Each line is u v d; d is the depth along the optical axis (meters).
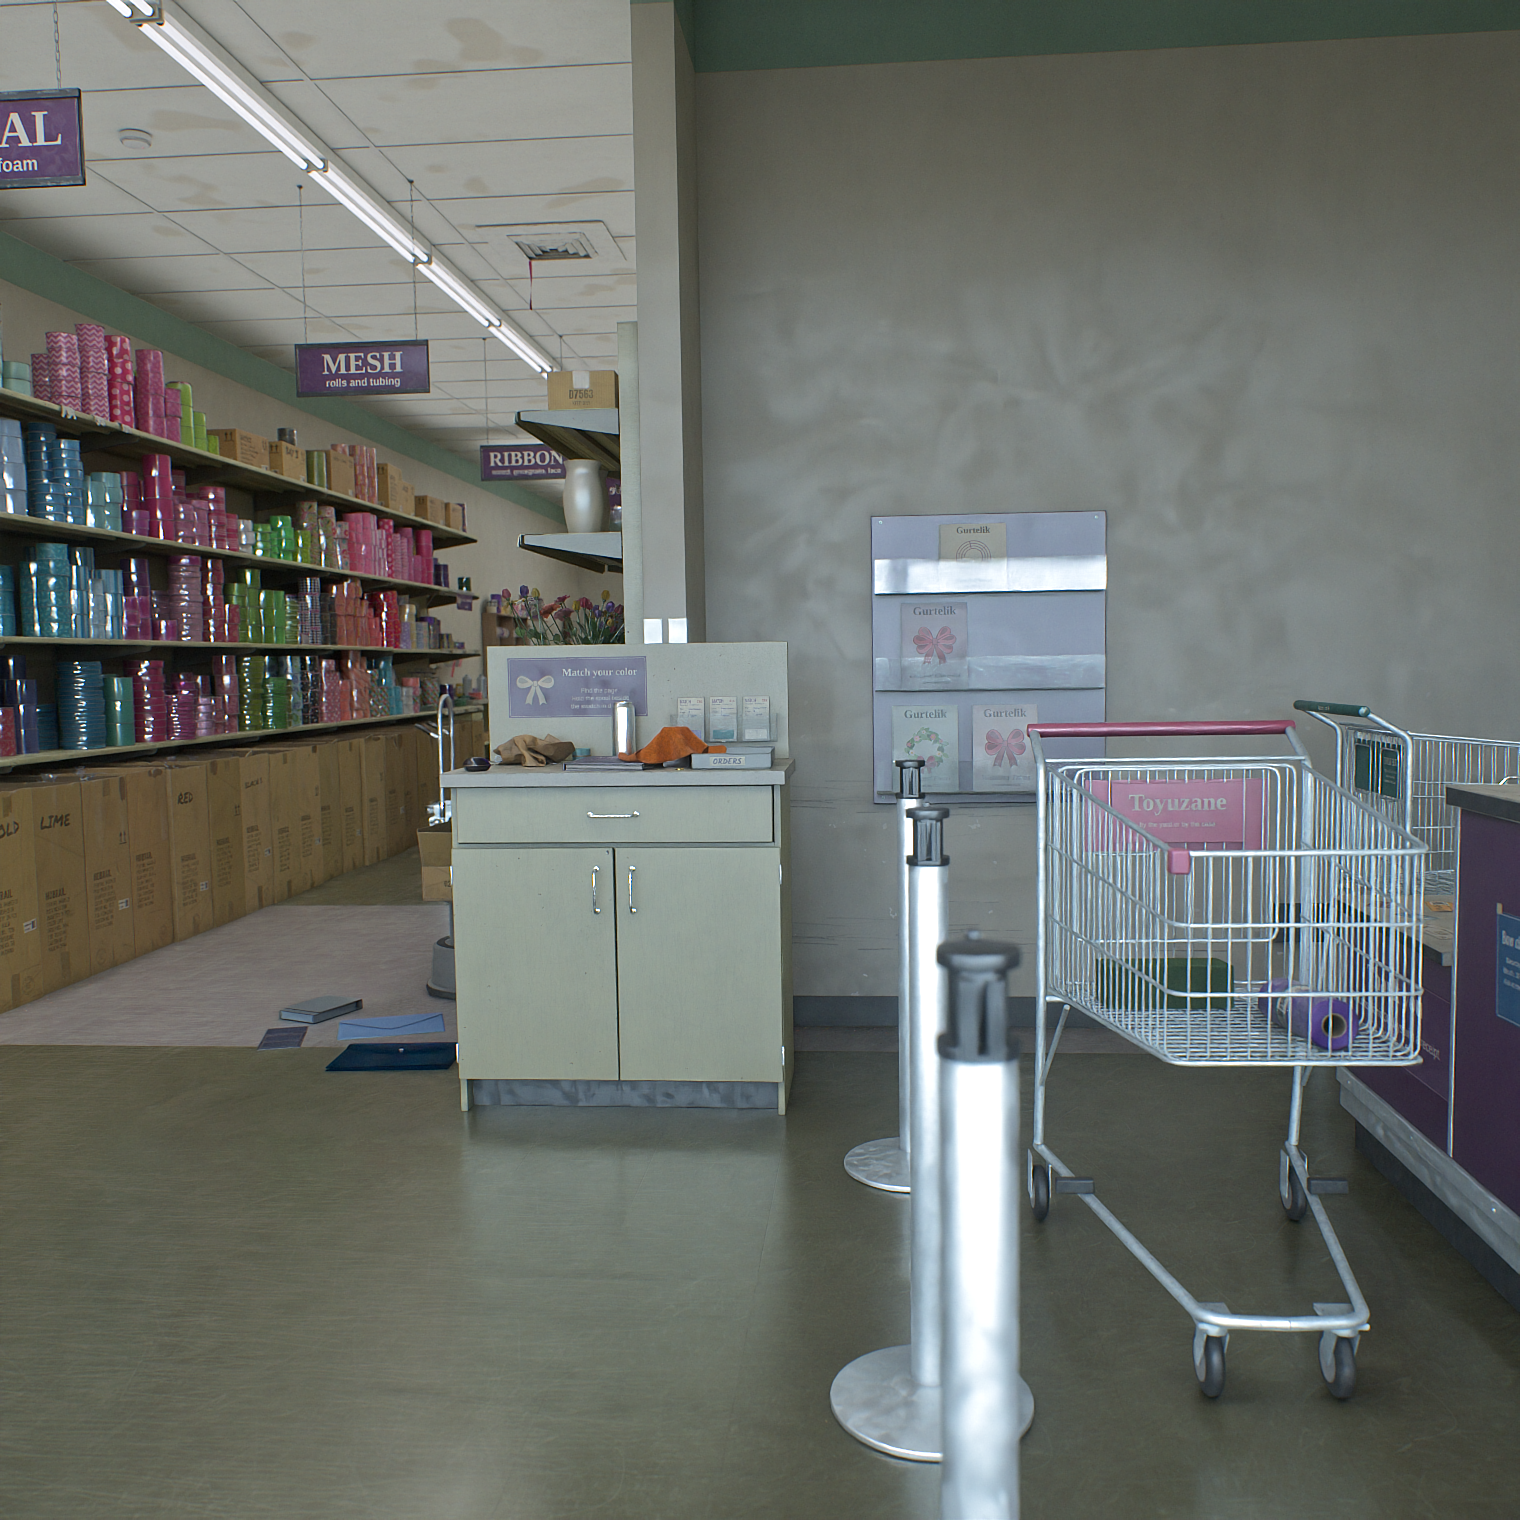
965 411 4.144
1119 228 4.065
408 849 8.711
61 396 5.713
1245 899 4.191
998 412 4.136
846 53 4.089
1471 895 2.490
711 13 4.112
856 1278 2.558
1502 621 4.064
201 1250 2.727
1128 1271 2.569
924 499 4.175
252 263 6.732
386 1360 2.282
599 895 3.463
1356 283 4.022
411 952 5.554
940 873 2.033
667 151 3.716
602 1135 3.357
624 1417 2.098
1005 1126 1.043
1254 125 4.010
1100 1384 2.171
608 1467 1.968
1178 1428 2.044
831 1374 2.215
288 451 7.963
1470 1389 2.139
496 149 5.300
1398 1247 2.654
